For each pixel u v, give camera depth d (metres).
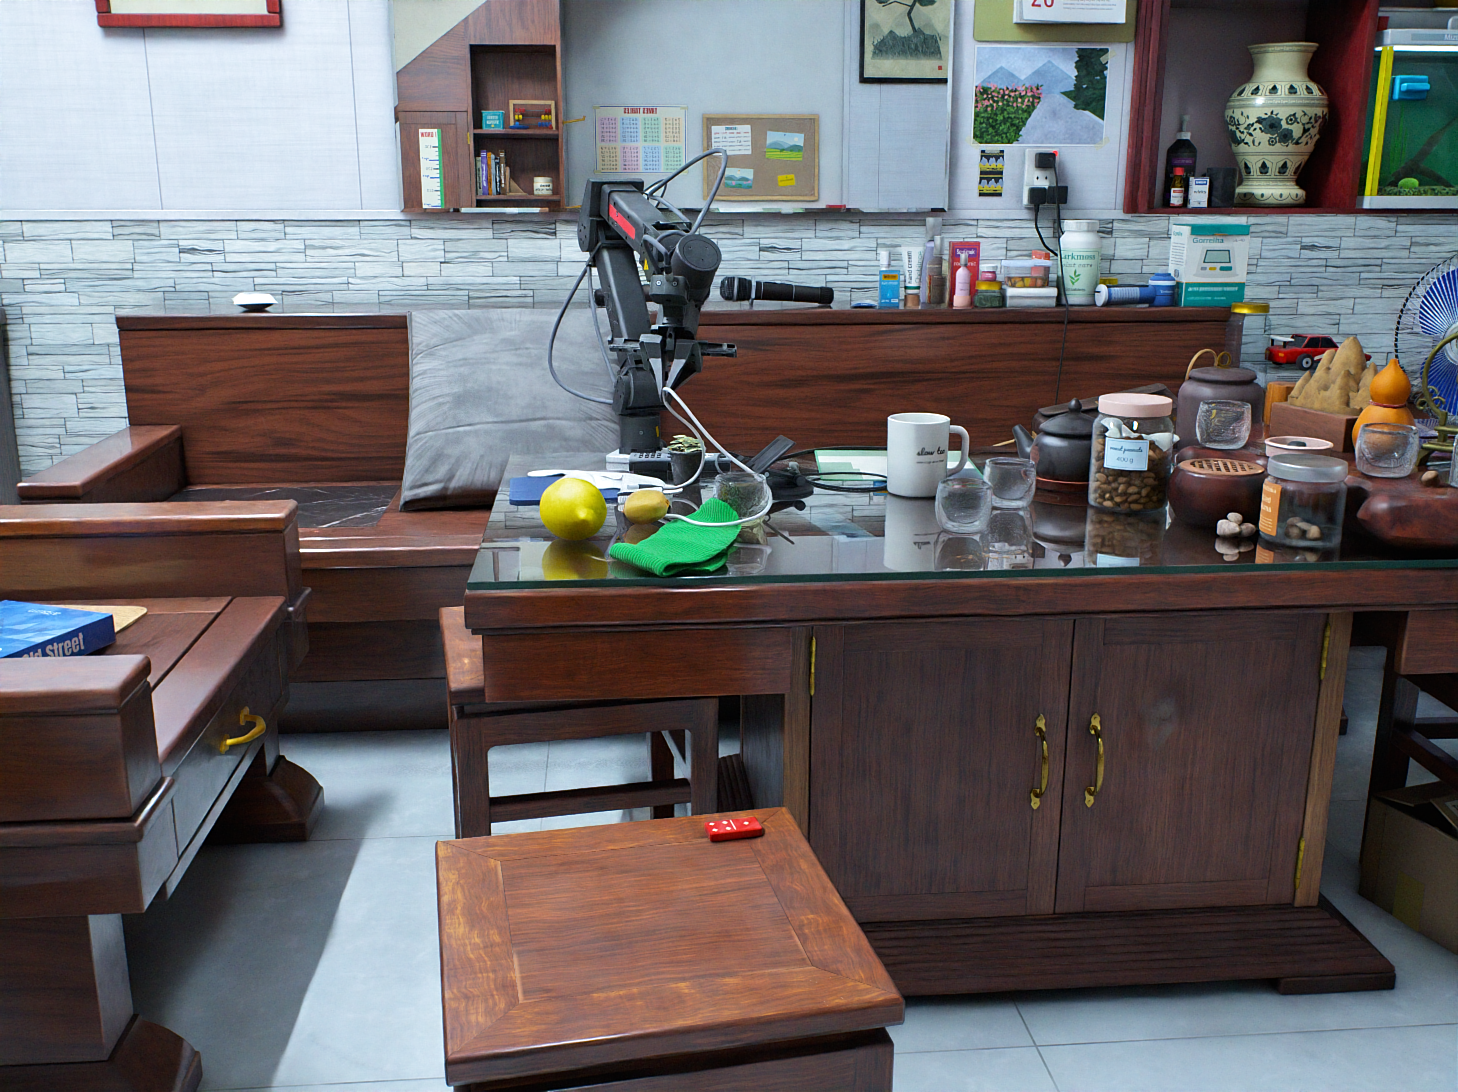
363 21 2.749
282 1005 1.682
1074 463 1.875
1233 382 2.071
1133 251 3.003
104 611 1.913
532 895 1.163
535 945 1.087
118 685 1.313
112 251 2.818
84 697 1.303
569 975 1.046
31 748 1.315
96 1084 1.410
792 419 2.805
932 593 1.507
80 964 1.384
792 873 1.200
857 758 1.652
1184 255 2.804
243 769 1.783
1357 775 2.336
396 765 2.371
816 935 1.102
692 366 1.842
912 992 1.658
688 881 1.186
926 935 1.706
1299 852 1.733
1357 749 2.443
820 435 2.819
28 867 1.345
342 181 2.824
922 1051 1.595
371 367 2.704
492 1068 0.956
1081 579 1.522
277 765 2.129
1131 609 1.533
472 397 2.506
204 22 2.706
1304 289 3.059
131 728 1.346
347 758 2.400
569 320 2.601
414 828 2.141
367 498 2.609
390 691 2.500
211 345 2.667
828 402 2.803
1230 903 1.749
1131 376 2.844
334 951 1.800
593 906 1.145
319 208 2.834
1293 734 1.695
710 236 2.915
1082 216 2.970
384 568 2.279
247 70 2.753
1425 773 2.345
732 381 2.774
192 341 2.662
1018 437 1.966
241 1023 1.646
